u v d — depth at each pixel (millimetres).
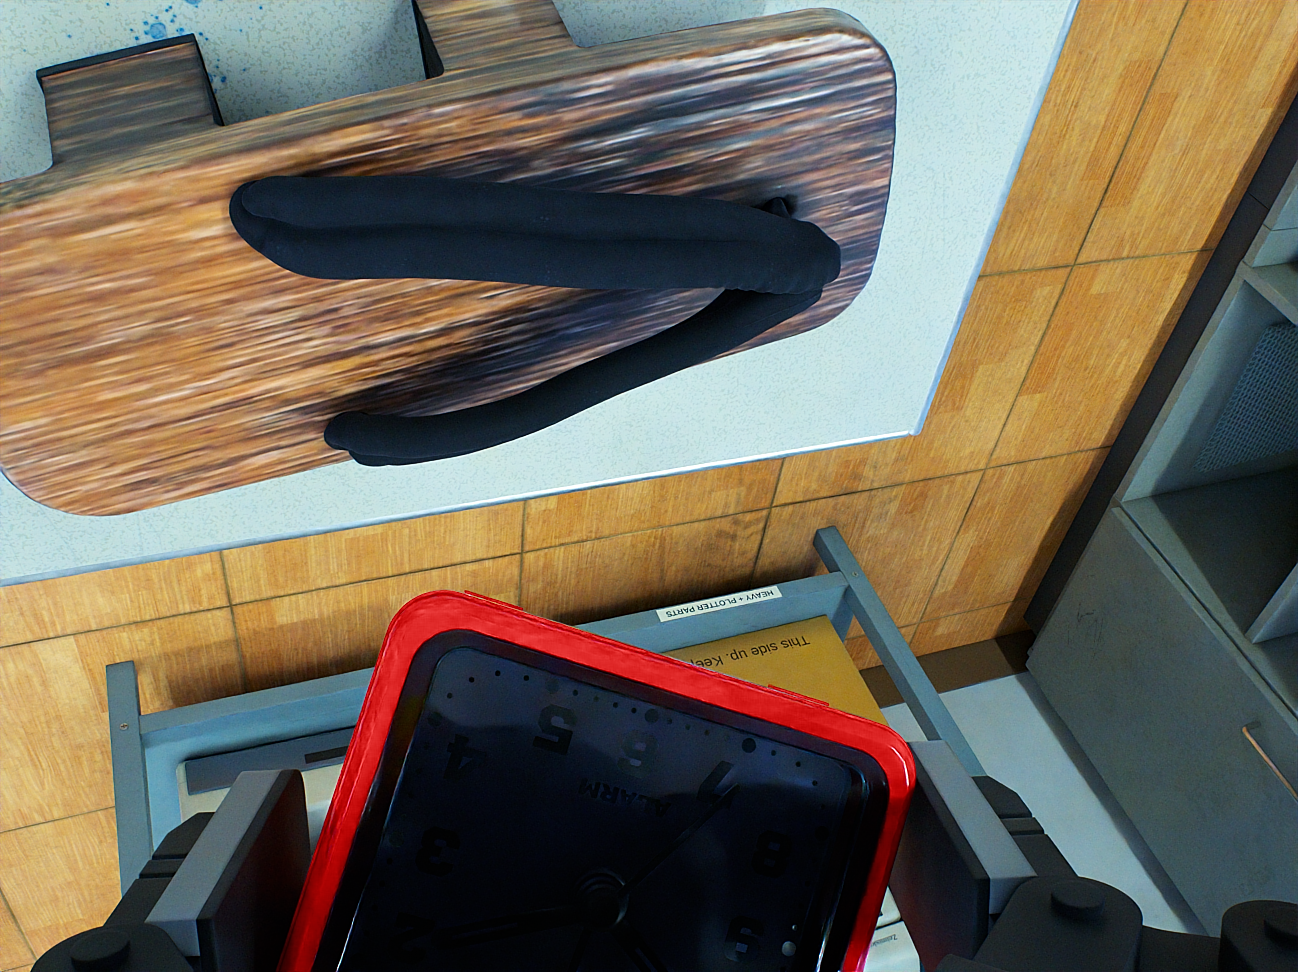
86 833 1830
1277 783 1795
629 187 329
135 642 1587
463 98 295
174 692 1681
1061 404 1964
